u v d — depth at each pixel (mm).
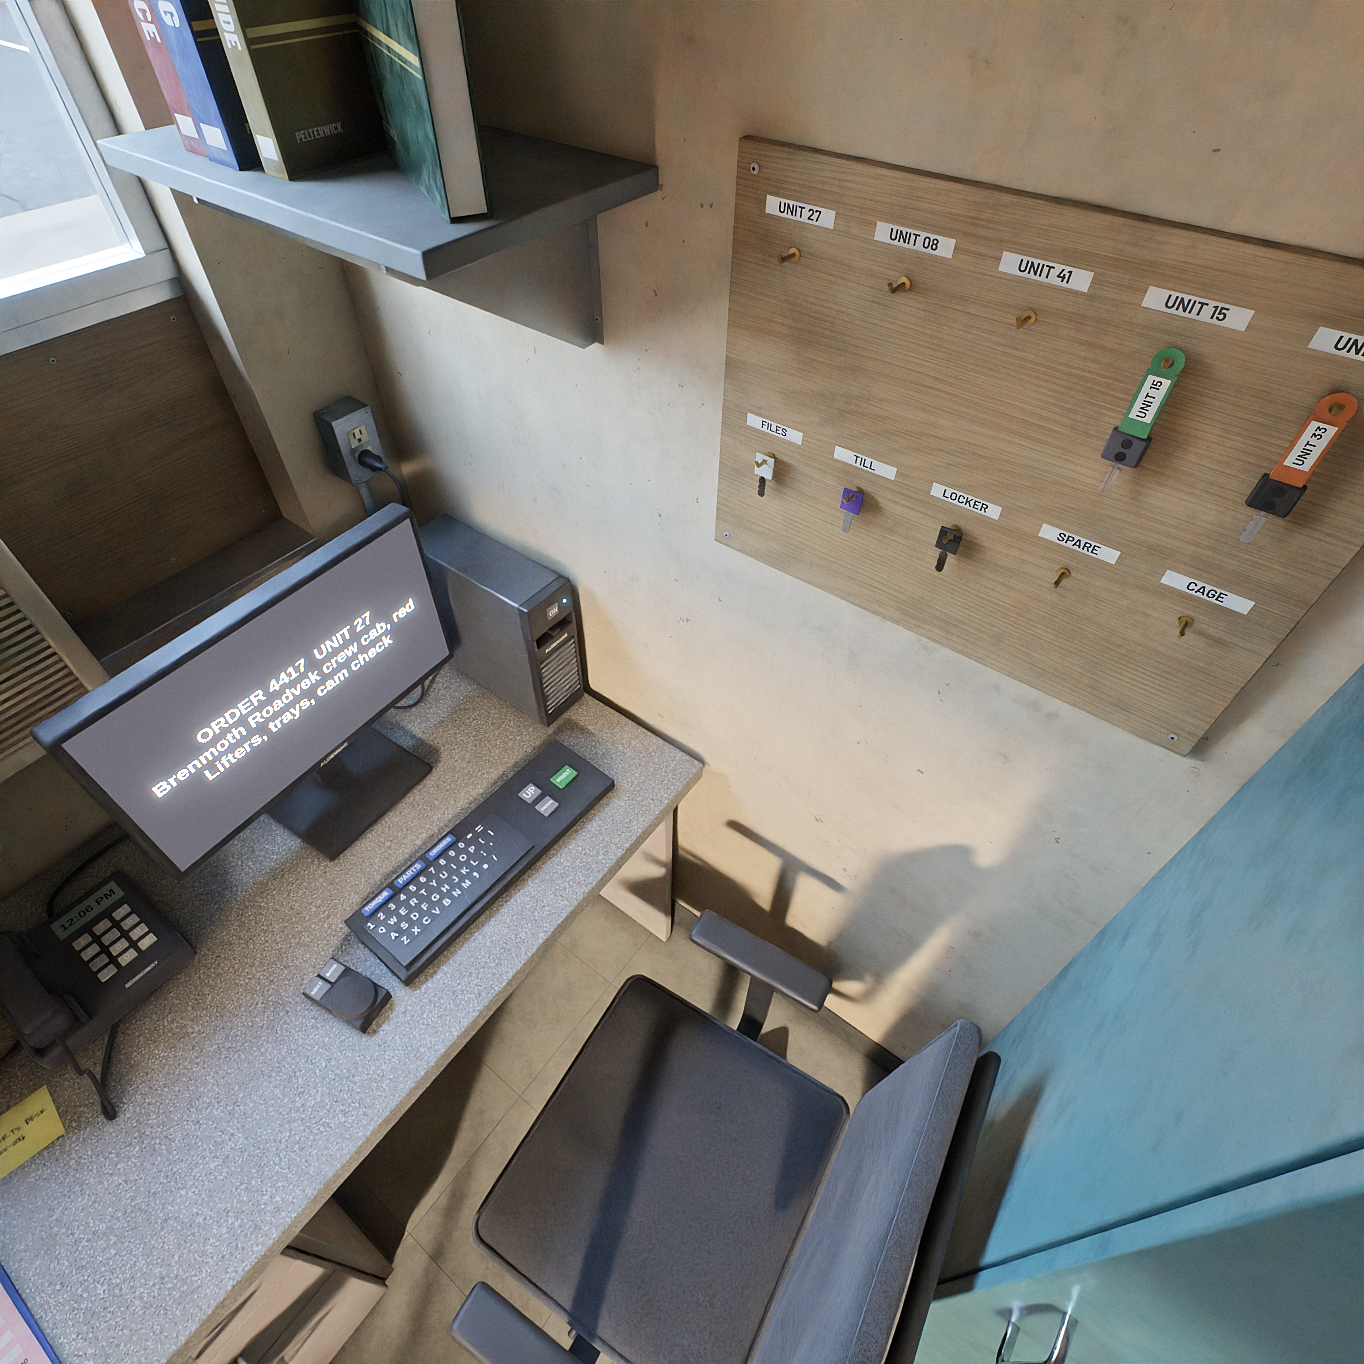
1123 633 733
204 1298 853
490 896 1156
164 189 954
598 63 728
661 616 1199
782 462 857
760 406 830
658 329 872
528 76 781
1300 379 539
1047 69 535
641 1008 1340
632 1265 1095
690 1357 1037
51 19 848
